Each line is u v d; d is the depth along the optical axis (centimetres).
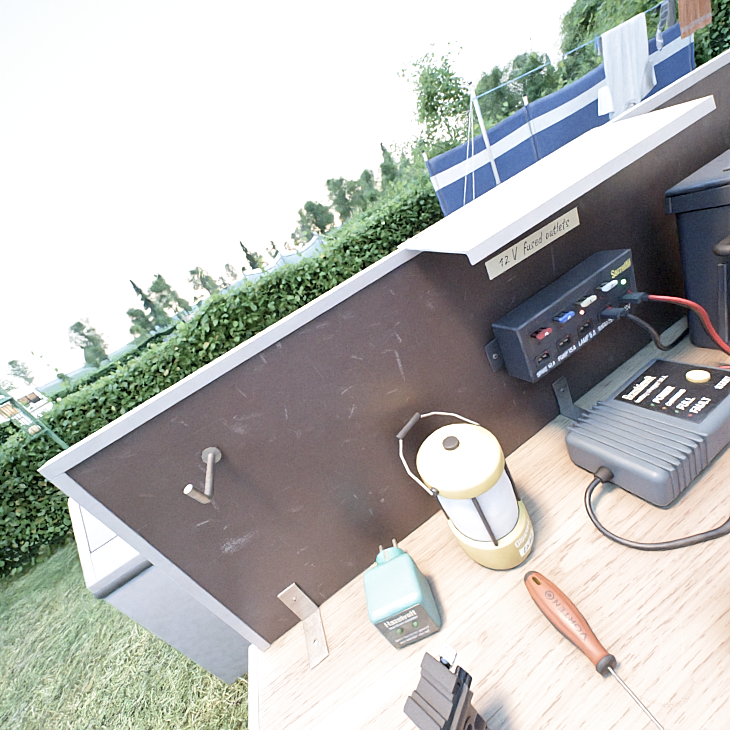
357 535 37.8
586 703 22.8
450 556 36.0
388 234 260.4
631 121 32.7
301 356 30.3
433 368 35.8
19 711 139.0
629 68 221.4
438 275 33.2
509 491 29.8
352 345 31.8
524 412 42.5
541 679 24.8
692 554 26.6
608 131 33.4
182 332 238.7
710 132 41.9
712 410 30.7
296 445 32.3
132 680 124.3
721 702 20.2
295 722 30.0
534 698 24.1
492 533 29.4
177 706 107.7
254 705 32.8
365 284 30.6
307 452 33.0
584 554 30.2
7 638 188.6
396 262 31.2
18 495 230.0
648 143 26.9
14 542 231.8
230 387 28.8
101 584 82.1
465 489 27.0
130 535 28.7
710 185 33.1
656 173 40.3
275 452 31.7
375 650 31.8
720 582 24.5
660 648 23.2
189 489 22.5
